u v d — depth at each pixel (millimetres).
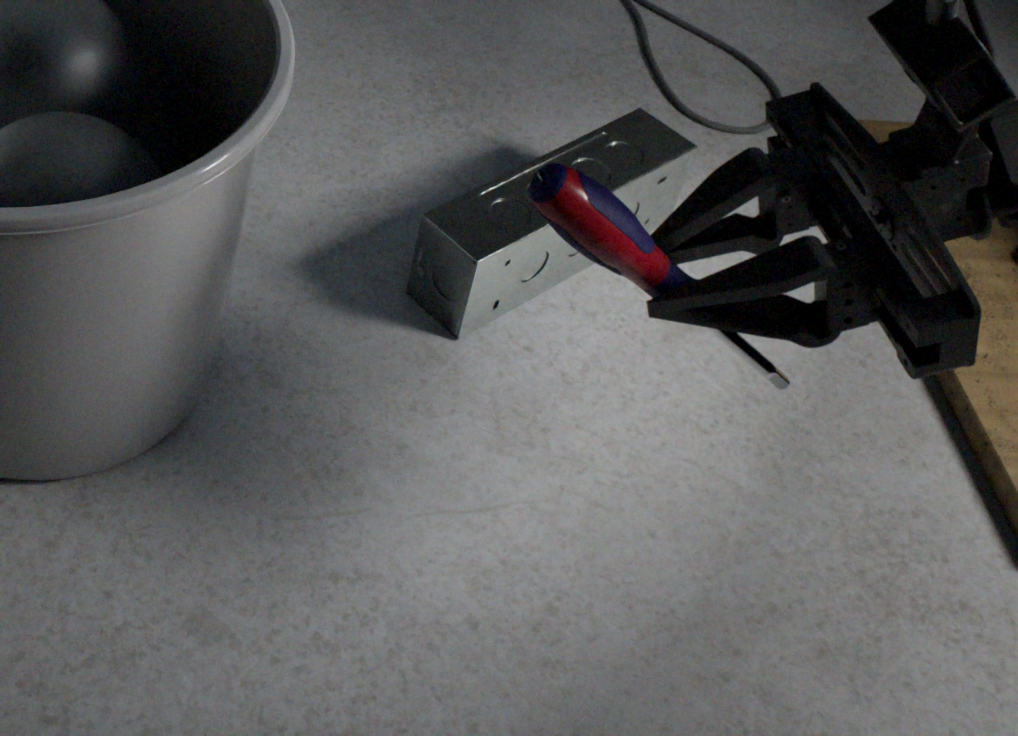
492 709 597
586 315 795
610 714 593
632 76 993
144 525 681
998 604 630
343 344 780
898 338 500
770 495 687
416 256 787
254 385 756
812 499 684
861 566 651
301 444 721
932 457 703
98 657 622
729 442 716
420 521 680
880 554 656
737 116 951
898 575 646
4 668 619
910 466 699
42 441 665
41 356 607
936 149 500
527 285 790
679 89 979
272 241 853
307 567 660
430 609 639
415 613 637
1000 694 593
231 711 599
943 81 458
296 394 750
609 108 961
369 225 863
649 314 552
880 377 750
